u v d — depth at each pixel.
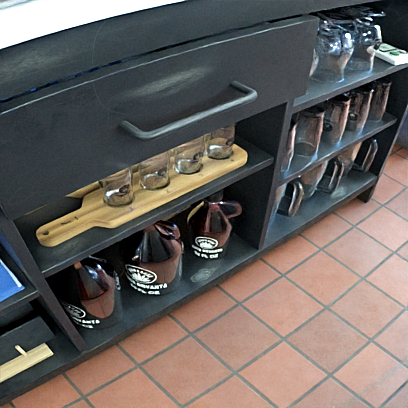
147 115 0.507
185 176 0.761
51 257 0.652
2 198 0.451
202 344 1.039
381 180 1.485
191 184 0.750
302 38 0.583
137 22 0.430
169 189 0.737
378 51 0.925
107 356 1.007
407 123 1.538
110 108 0.465
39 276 0.623
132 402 0.922
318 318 1.094
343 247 1.267
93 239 0.681
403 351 1.015
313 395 0.938
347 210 1.376
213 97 0.558
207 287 1.029
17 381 0.813
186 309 1.112
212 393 0.944
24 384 0.810
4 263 0.679
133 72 0.449
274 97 0.641
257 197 0.955
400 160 1.570
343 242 1.280
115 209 0.702
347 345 1.035
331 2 0.598
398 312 1.102
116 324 0.928
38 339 0.849
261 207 0.966
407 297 1.136
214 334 1.060
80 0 0.347
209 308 1.116
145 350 1.024
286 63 0.602
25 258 0.578
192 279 1.020
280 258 1.236
